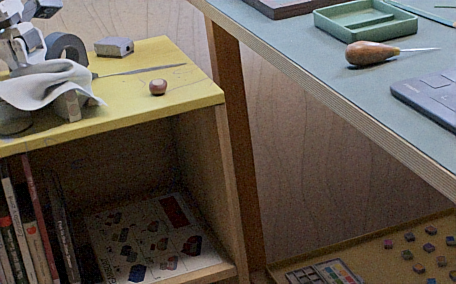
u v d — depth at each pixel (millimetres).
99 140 1510
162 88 1185
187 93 1185
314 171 1709
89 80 1207
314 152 1692
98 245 1409
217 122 1189
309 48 956
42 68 1130
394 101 778
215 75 1393
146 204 1525
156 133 1541
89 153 1513
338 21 1026
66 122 1144
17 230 1198
